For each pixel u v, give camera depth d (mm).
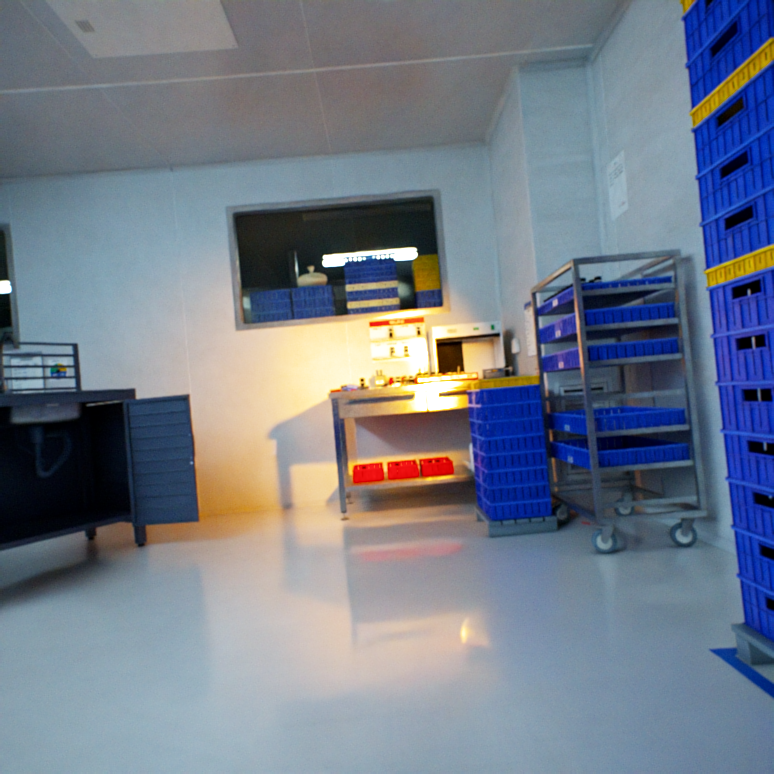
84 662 1756
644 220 2749
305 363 4100
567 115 3224
